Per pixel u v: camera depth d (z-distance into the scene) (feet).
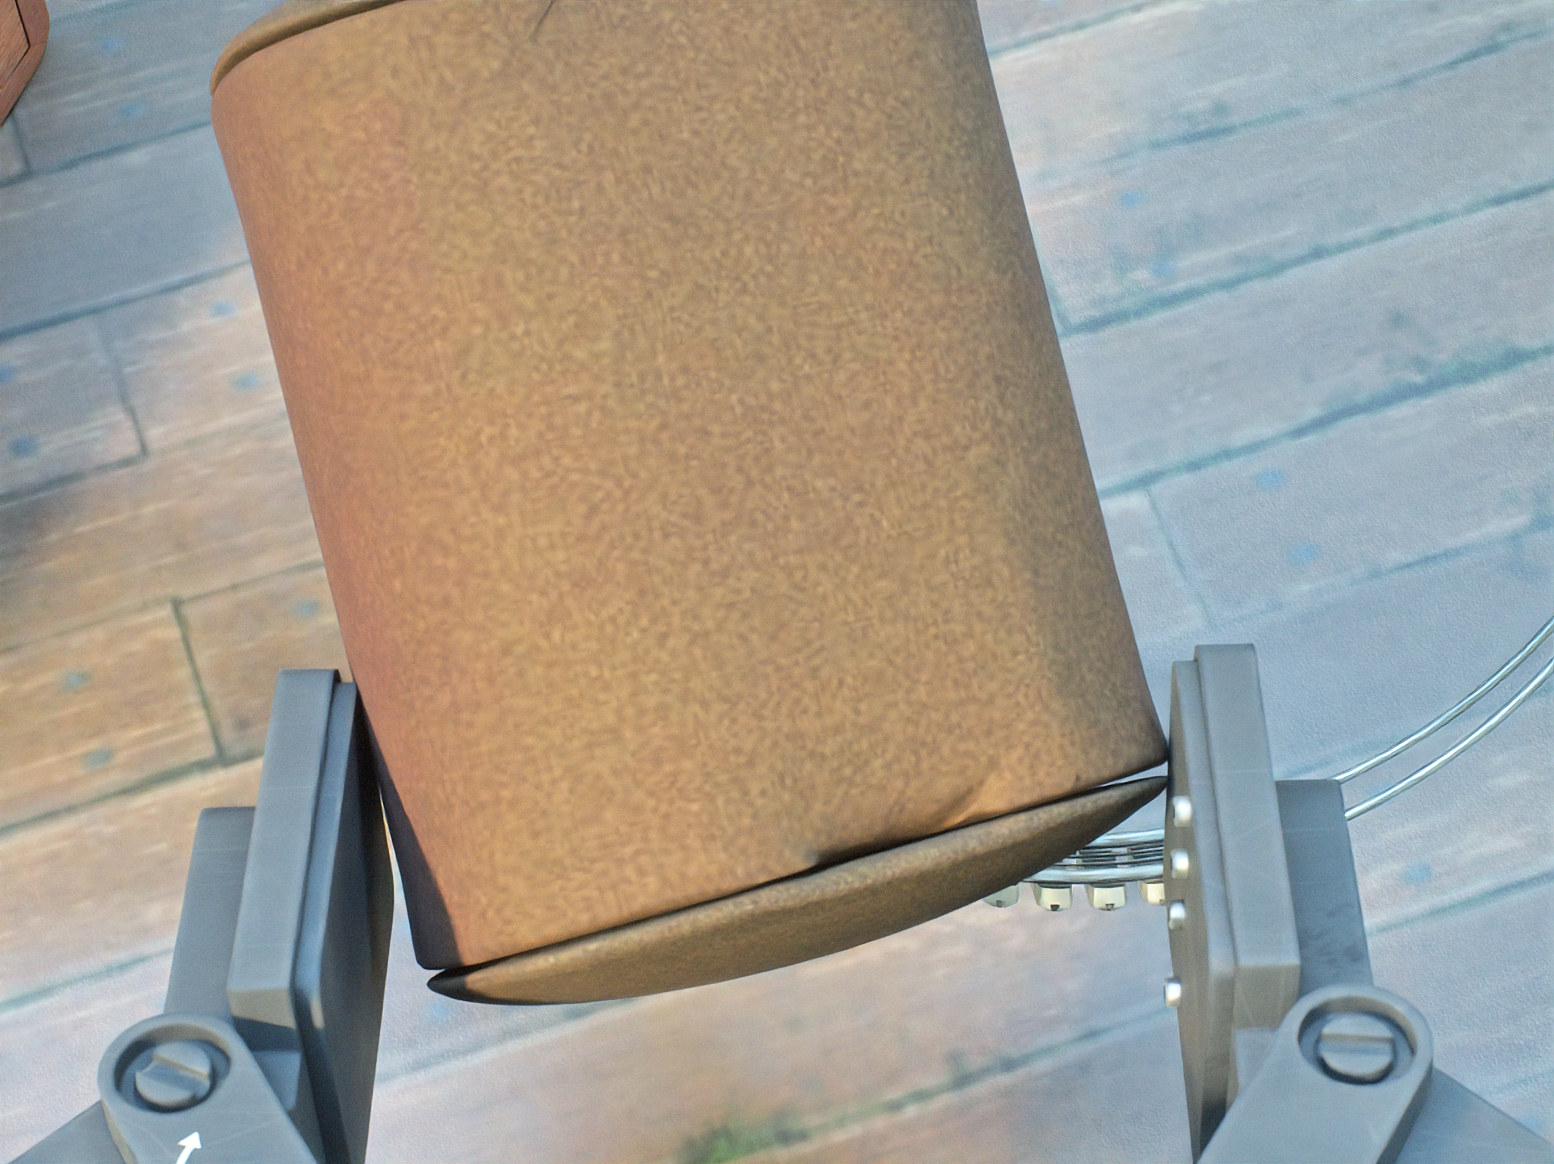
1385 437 1.471
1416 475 1.464
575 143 0.963
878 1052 1.352
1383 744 1.412
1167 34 1.552
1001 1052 1.353
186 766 1.393
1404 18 1.559
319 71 0.960
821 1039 1.354
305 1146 0.897
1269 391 1.478
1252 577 1.442
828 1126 1.339
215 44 1.536
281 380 1.019
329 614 1.423
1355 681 1.423
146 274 1.487
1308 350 1.487
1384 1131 0.888
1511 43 1.555
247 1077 0.915
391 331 0.962
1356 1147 0.885
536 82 0.963
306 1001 0.938
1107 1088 1.349
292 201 0.971
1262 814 0.961
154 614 1.421
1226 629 1.432
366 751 1.034
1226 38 1.552
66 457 1.449
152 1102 0.914
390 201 0.958
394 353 0.962
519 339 0.957
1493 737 1.415
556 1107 1.339
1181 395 1.476
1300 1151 0.885
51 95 1.523
